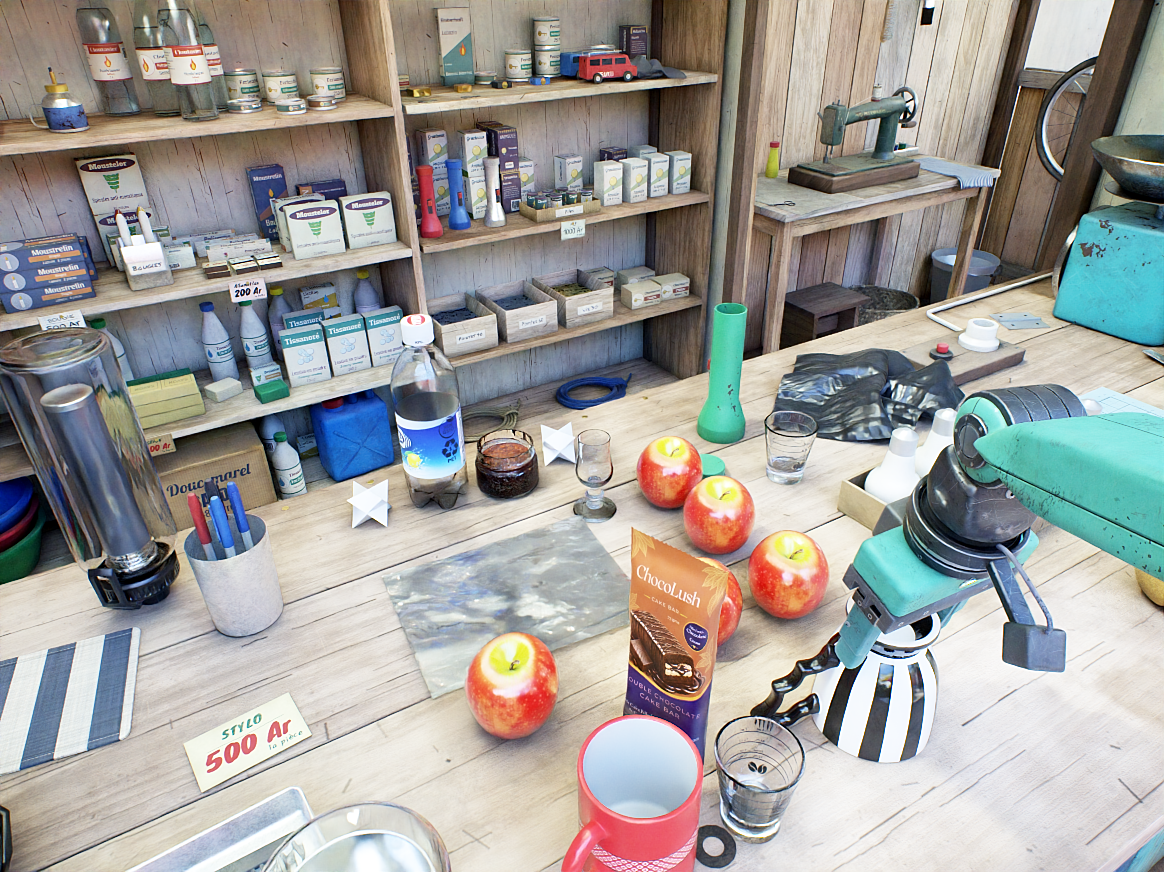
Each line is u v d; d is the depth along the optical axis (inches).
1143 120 57.41
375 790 23.84
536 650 24.79
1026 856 21.84
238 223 84.04
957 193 114.38
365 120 82.77
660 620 21.92
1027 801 23.23
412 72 86.30
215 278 74.36
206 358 88.39
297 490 88.90
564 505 36.23
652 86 87.09
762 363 48.17
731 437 40.16
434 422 33.36
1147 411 42.22
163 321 84.51
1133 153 51.04
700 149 96.78
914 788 23.63
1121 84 57.10
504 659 24.86
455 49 84.01
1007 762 24.34
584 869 21.34
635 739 21.82
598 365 117.33
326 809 23.35
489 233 85.30
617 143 102.82
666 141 102.04
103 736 25.59
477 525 34.86
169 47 65.58
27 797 23.92
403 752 24.96
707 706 22.81
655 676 23.08
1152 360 47.62
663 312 102.01
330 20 80.21
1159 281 47.38
